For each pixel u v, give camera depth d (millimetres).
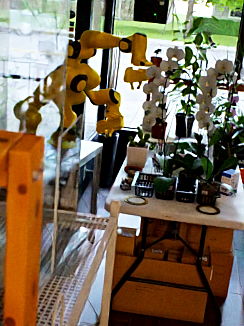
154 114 2859
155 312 3159
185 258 3064
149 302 3144
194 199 2976
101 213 4556
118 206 1352
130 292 3140
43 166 570
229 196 3073
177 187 3038
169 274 3074
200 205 2876
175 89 4555
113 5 5135
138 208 2785
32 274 594
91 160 5170
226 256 3358
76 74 3020
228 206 2921
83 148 3627
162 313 3155
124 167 3345
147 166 3471
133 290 3133
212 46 4873
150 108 2835
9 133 576
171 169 2885
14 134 574
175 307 3133
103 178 5132
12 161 521
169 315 3154
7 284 563
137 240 3356
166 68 2776
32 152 526
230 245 3372
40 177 577
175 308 3135
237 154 4546
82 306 966
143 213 2785
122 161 5573
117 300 3166
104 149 5026
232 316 3240
